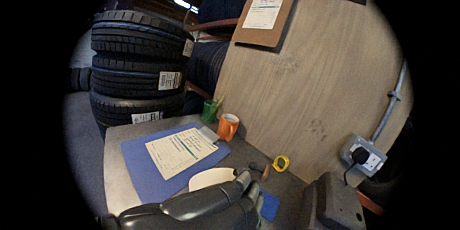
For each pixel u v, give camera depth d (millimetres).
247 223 57
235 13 641
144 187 148
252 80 418
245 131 471
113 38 161
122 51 202
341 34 192
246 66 425
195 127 427
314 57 266
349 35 176
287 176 335
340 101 238
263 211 187
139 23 193
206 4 781
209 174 156
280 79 350
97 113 226
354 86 203
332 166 261
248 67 420
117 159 159
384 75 131
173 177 205
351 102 216
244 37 376
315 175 299
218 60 682
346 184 166
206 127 425
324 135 279
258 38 342
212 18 817
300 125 327
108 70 202
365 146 168
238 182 80
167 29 275
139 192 133
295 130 339
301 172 333
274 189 270
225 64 493
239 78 455
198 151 317
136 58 263
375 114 166
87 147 510
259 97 410
